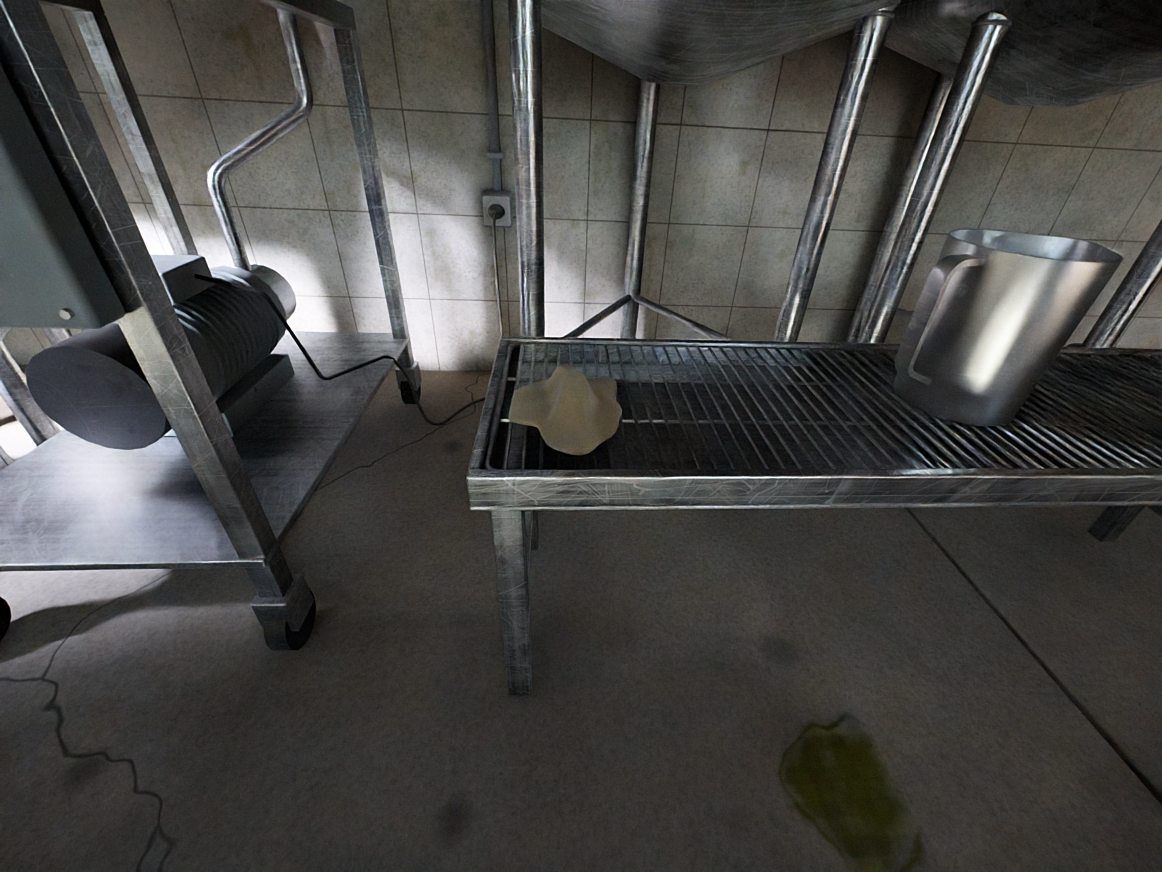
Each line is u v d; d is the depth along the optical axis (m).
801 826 0.529
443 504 0.923
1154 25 0.592
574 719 0.610
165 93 0.998
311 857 0.488
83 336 0.601
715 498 0.442
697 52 0.662
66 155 0.348
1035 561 0.872
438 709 0.612
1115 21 0.597
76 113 0.349
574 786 0.550
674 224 1.201
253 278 0.857
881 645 0.717
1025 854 0.517
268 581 0.599
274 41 0.964
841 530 0.915
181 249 0.985
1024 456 0.488
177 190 1.094
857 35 0.652
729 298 1.314
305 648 0.671
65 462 0.702
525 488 0.422
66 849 0.484
